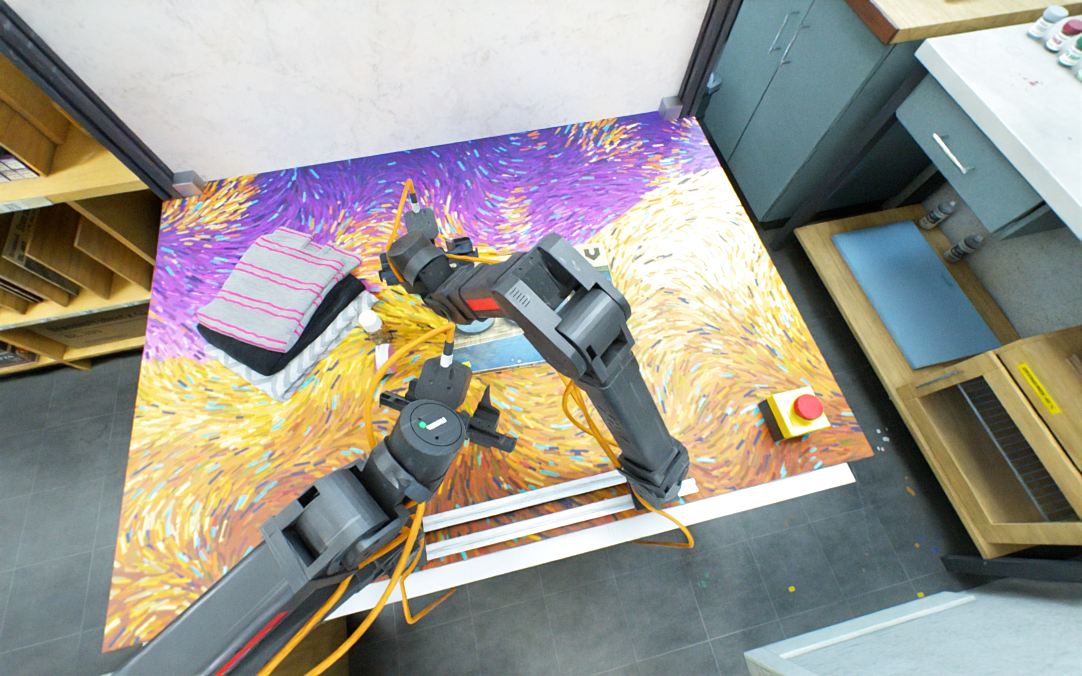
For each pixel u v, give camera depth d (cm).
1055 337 110.7
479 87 89.5
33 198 94.6
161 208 128.7
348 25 74.1
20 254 119.7
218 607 33.2
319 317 80.1
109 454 150.3
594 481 68.9
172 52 71.8
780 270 184.1
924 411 138.2
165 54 71.9
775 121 162.9
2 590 133.7
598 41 86.6
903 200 188.1
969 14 115.3
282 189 94.0
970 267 168.1
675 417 74.9
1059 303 144.5
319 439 72.6
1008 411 115.0
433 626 131.3
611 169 97.5
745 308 83.7
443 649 129.0
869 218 175.7
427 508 68.5
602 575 137.4
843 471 71.9
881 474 150.9
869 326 156.0
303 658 104.9
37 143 95.9
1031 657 91.5
